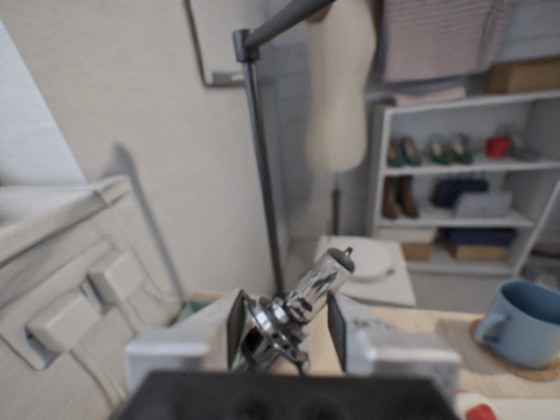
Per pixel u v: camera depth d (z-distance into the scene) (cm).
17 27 24.5
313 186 170.6
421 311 42.6
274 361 10.6
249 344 10.9
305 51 132.3
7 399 23.5
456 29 100.2
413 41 105.1
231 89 79.7
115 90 35.7
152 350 7.0
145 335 7.5
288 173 169.7
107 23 34.5
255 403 5.1
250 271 97.9
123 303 36.8
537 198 118.1
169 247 47.6
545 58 90.4
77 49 30.3
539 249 149.5
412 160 122.1
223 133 73.1
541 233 153.1
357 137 95.6
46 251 26.8
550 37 110.6
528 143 123.1
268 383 5.7
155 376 6.0
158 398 5.3
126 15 37.8
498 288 33.5
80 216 27.3
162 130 45.9
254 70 27.5
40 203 26.5
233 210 80.5
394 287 69.8
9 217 23.7
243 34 25.2
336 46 77.6
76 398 29.9
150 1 43.1
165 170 46.6
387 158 129.4
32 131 29.1
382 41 109.7
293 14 16.5
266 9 119.4
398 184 146.2
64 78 28.8
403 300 65.5
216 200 68.1
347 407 5.1
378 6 106.9
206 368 7.0
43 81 26.7
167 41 47.6
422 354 6.6
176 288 49.8
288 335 10.6
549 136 111.7
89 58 31.9
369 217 151.9
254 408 5.0
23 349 24.3
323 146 93.1
